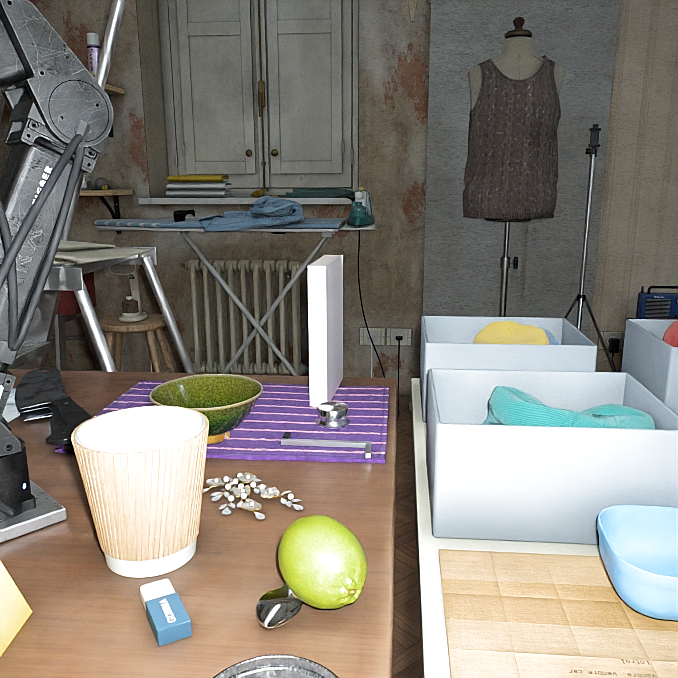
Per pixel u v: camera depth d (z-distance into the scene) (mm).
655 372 829
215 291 3236
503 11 2799
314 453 732
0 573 456
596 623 451
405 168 3016
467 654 422
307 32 3162
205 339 3299
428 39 2879
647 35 2798
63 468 705
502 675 404
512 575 505
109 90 2904
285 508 618
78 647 436
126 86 3042
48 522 586
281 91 3242
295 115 3263
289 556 459
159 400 764
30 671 414
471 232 3034
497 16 2806
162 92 3292
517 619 455
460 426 540
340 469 700
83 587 499
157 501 490
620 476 537
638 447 530
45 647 436
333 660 423
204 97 3282
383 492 649
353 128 3268
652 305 2963
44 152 566
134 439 564
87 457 481
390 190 3046
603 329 3109
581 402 691
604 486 541
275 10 3151
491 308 3103
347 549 454
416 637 1552
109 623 459
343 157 3302
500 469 545
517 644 431
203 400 812
